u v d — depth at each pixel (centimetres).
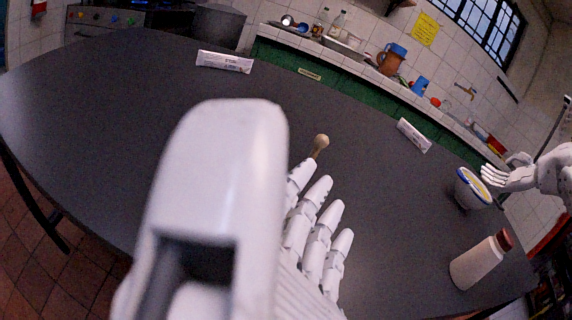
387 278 20.6
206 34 97.3
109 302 48.8
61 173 14.6
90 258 57.2
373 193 33.3
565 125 62.3
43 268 38.1
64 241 54.0
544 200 79.9
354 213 28.0
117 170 19.0
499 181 34.1
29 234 41.9
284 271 5.6
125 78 33.4
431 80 140.4
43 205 56.7
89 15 75.7
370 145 48.2
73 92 24.2
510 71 114.8
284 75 67.3
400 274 21.6
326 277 11.5
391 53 94.2
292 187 13.2
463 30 115.5
